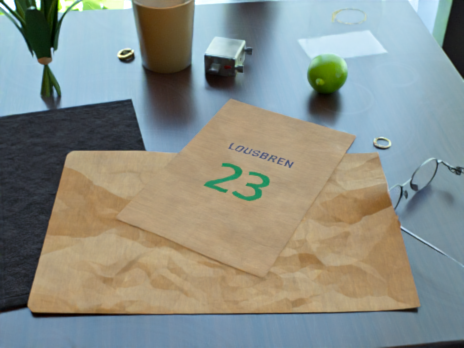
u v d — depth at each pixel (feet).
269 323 2.126
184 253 2.326
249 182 2.605
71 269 2.266
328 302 2.181
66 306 2.154
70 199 2.521
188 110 2.975
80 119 2.902
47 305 2.155
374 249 2.311
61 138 2.803
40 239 2.375
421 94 3.072
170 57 3.136
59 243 2.354
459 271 2.287
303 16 3.617
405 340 2.079
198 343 2.069
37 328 2.109
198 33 3.479
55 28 2.941
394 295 2.193
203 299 2.188
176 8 2.981
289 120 2.915
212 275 2.264
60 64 3.254
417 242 2.387
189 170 2.658
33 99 3.035
